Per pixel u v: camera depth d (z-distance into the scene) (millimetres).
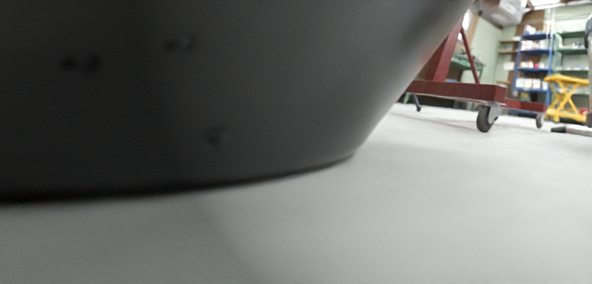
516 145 437
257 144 124
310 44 137
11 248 63
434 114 1203
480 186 178
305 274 72
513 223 125
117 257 67
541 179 221
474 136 490
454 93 696
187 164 105
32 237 68
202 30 108
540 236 115
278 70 127
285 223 97
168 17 102
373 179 162
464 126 708
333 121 157
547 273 88
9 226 71
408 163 215
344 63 154
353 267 78
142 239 75
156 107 99
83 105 88
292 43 131
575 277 88
